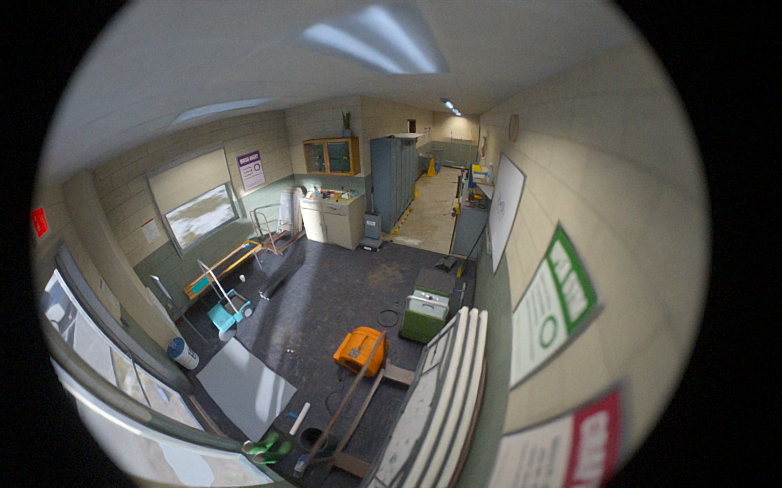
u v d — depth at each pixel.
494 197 2.466
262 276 3.179
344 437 1.168
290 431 1.253
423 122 6.521
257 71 0.810
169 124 1.152
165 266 1.951
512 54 0.540
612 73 0.159
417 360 1.957
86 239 0.605
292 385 1.714
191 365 1.603
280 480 0.774
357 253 3.646
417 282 2.066
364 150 3.210
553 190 0.747
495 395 0.766
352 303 2.702
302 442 0.984
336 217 3.415
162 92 0.483
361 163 3.299
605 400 0.138
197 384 1.473
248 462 0.836
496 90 1.446
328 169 3.327
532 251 0.946
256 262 3.503
